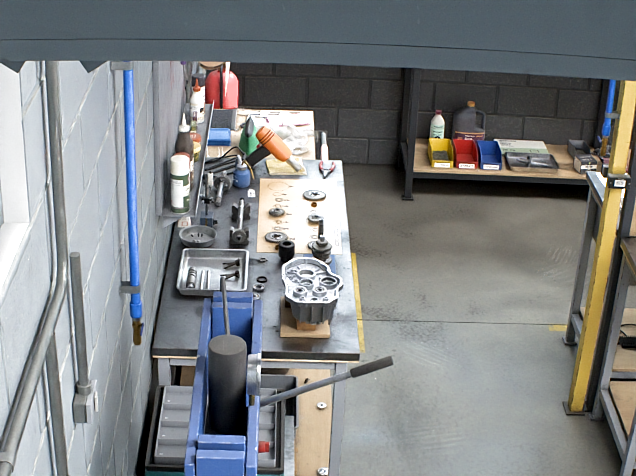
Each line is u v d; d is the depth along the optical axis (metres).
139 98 3.492
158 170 4.003
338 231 4.755
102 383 2.887
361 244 6.603
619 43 0.201
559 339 5.784
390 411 5.247
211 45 0.204
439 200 7.117
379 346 5.704
